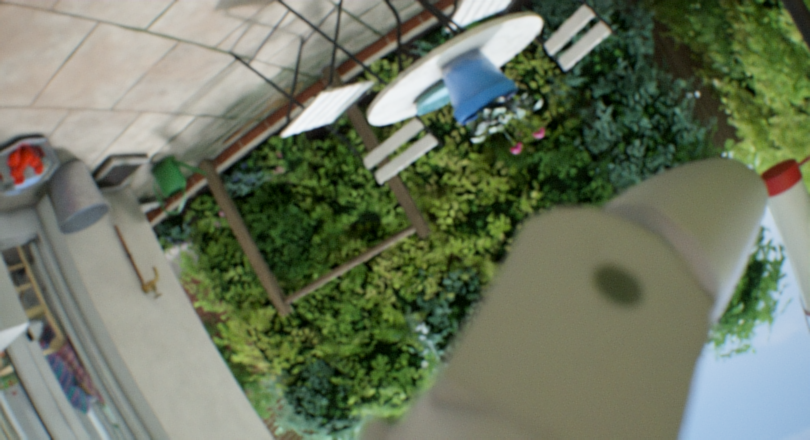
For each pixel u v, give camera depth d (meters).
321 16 2.325
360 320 4.336
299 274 4.328
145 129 2.334
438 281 4.182
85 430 1.908
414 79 1.385
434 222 4.801
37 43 1.250
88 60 1.529
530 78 3.753
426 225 2.953
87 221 2.264
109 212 2.565
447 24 1.414
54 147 1.881
